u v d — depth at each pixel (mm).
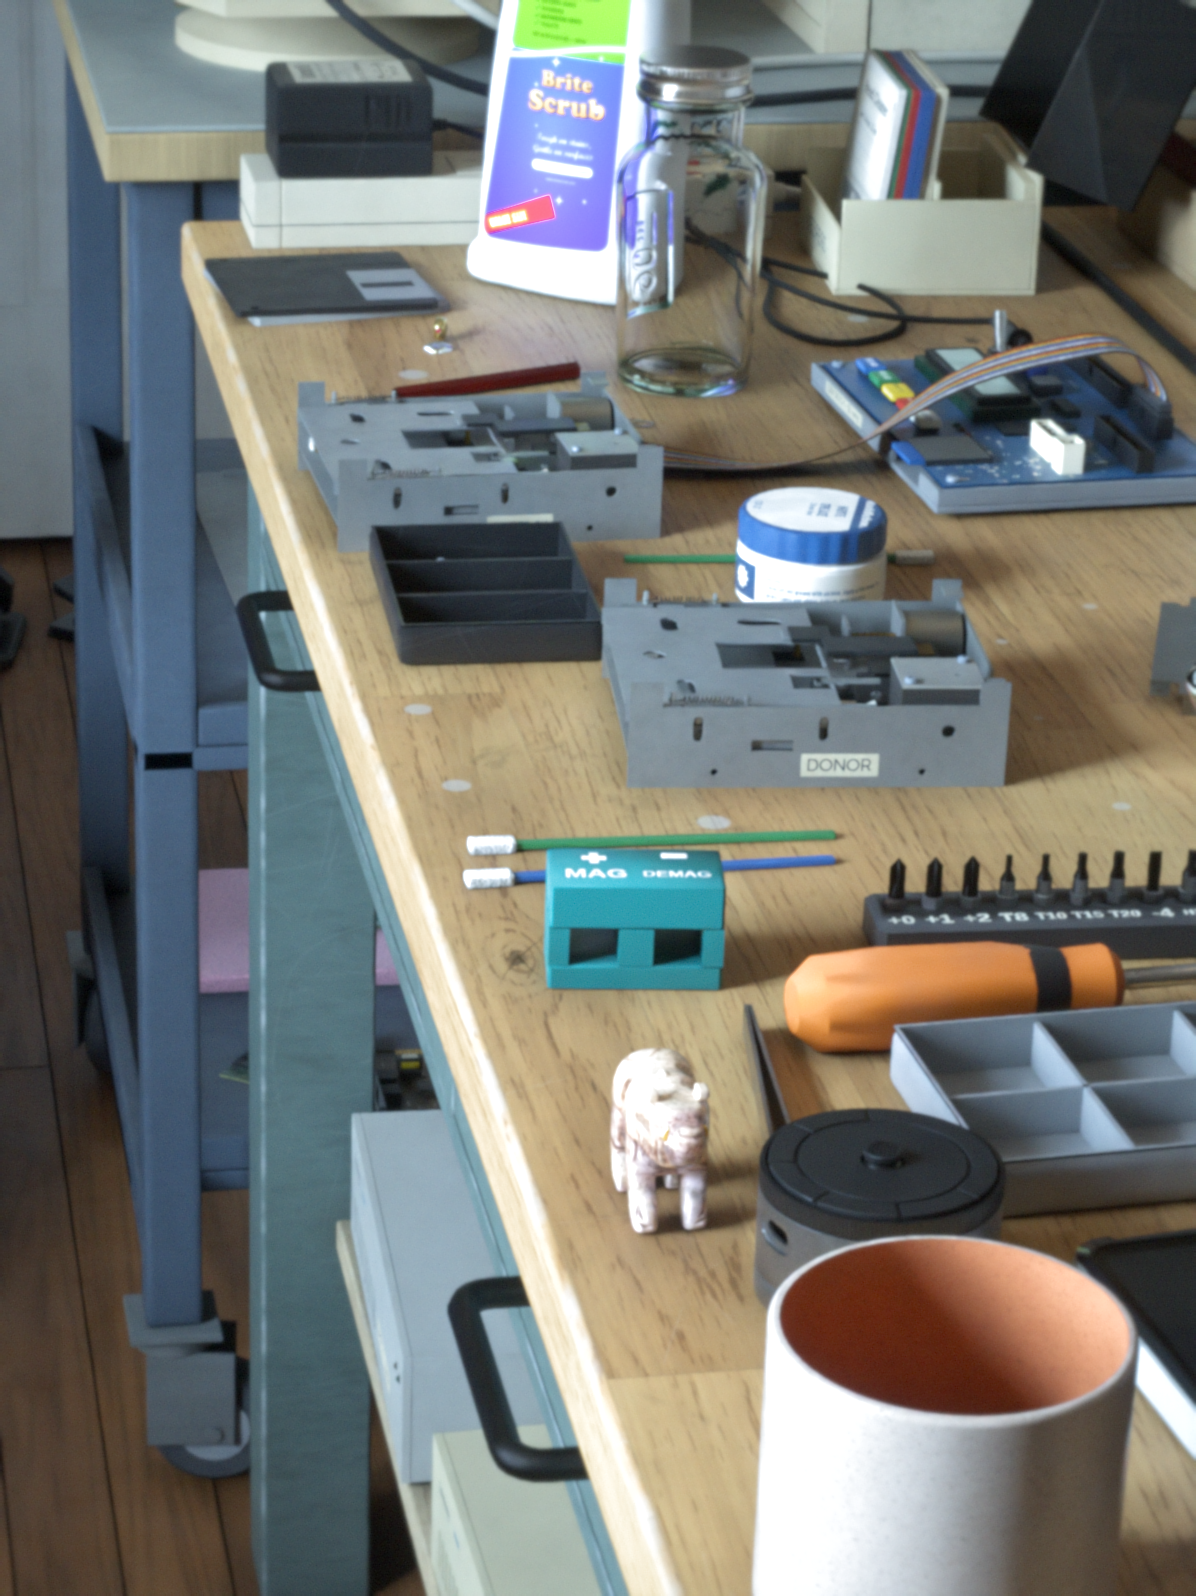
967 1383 917
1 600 3576
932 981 1159
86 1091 2782
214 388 3757
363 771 1386
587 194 1858
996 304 1900
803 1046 1171
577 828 1312
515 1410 1886
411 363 1783
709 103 1700
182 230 1990
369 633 1471
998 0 2200
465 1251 1961
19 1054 2830
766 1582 879
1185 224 1940
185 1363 2293
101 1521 2293
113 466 2583
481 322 1845
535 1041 1169
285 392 1737
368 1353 2023
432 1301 1916
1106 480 1622
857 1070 1158
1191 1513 950
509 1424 1131
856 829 1319
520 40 1856
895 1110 1051
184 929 2193
